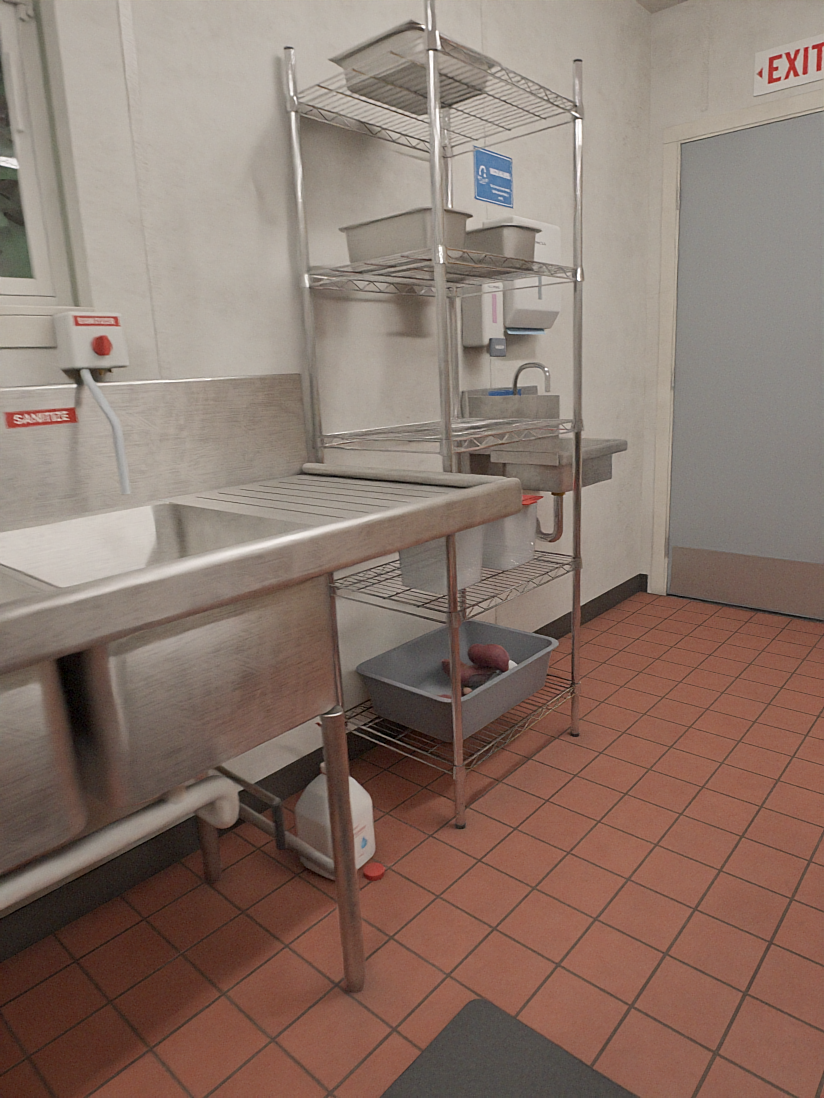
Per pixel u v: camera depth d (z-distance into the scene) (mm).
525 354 2551
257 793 1045
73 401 1339
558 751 2115
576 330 1903
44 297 1405
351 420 1955
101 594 769
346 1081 1137
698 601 3372
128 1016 1274
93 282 1388
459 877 1603
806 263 2781
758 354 2972
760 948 1357
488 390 2361
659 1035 1189
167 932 1474
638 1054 1158
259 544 927
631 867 1605
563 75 2516
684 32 2886
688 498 3307
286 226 1713
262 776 1873
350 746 2105
